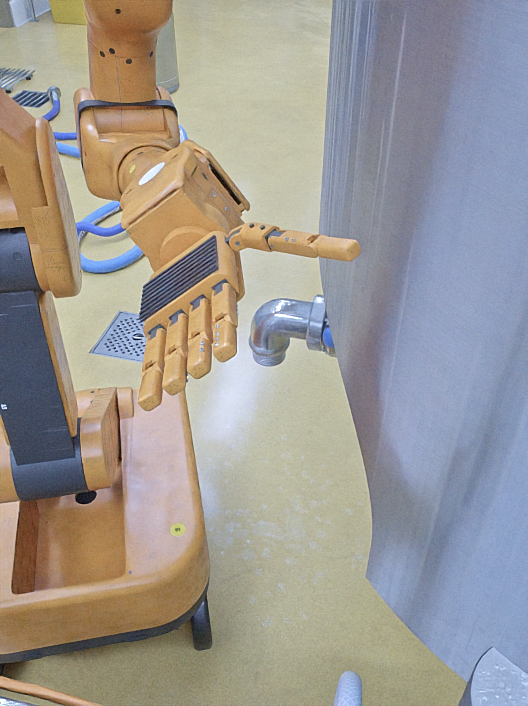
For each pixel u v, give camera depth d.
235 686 1.462
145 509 1.350
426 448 0.733
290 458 1.949
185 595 1.309
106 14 0.744
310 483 1.881
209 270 0.488
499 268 0.555
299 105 4.027
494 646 0.791
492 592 0.746
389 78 0.606
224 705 1.432
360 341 0.797
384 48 0.603
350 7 0.667
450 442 0.694
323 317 1.178
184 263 0.525
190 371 0.419
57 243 0.900
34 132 0.863
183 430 1.514
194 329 0.454
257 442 1.995
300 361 2.272
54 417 1.102
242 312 2.477
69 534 1.493
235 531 1.761
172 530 1.313
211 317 0.473
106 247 2.811
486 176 0.531
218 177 0.719
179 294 0.494
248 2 5.834
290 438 2.008
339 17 0.716
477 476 0.681
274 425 2.048
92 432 1.181
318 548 1.723
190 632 1.553
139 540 1.296
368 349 0.781
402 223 0.645
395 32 0.580
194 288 0.488
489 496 0.680
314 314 1.180
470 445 0.671
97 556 1.451
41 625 1.239
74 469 1.162
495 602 0.751
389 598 0.937
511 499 0.658
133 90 0.867
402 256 0.661
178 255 0.556
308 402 2.124
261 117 3.883
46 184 0.851
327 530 1.764
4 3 5.096
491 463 0.657
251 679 1.473
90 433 1.180
